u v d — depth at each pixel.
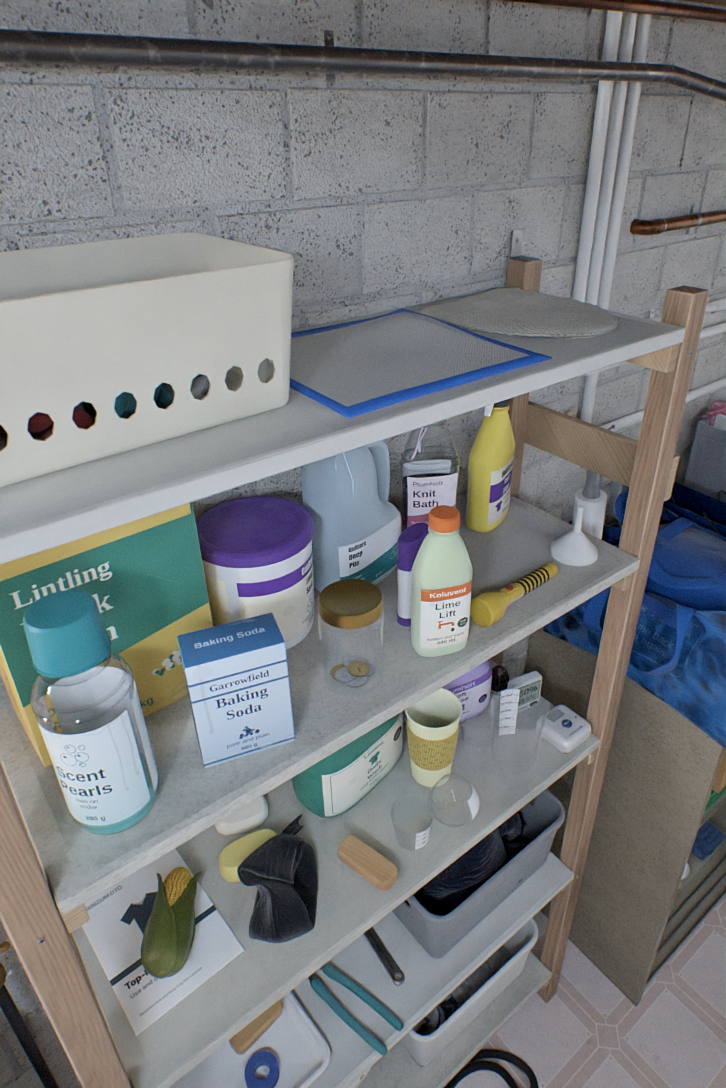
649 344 0.825
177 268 0.700
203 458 0.542
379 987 1.228
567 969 1.740
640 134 1.133
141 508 0.495
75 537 0.473
